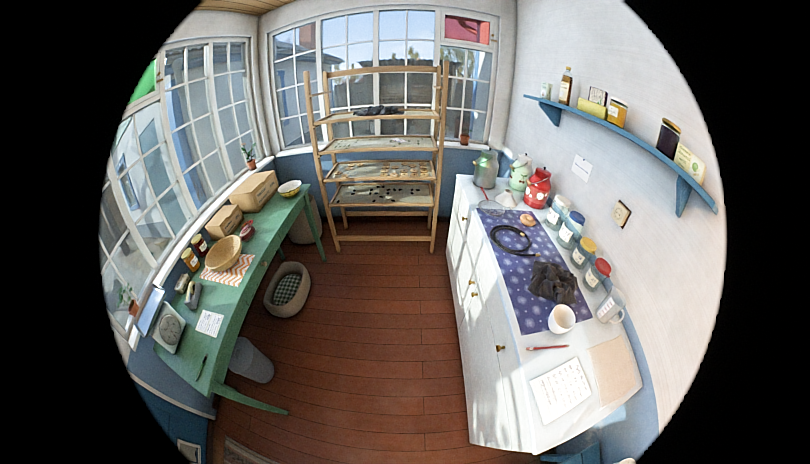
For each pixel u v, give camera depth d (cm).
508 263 79.0
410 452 75.6
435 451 75.9
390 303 155.4
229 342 58.0
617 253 60.2
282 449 63.1
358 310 149.5
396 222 230.8
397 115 118.8
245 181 117.4
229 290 68.3
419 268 182.4
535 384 42.6
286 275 167.1
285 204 120.0
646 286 41.9
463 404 98.6
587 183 78.6
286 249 195.0
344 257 189.9
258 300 146.2
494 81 140.7
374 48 123.3
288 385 99.3
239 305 65.6
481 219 100.9
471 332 101.4
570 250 84.8
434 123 153.1
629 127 43.7
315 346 124.4
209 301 61.7
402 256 192.8
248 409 76.9
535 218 103.6
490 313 78.4
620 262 58.1
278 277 159.8
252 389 89.4
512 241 89.0
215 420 57.7
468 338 105.7
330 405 94.6
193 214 85.6
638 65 23.6
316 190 205.5
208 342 47.9
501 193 116.6
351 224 227.2
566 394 37.8
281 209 115.7
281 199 125.0
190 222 83.1
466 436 82.2
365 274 175.9
